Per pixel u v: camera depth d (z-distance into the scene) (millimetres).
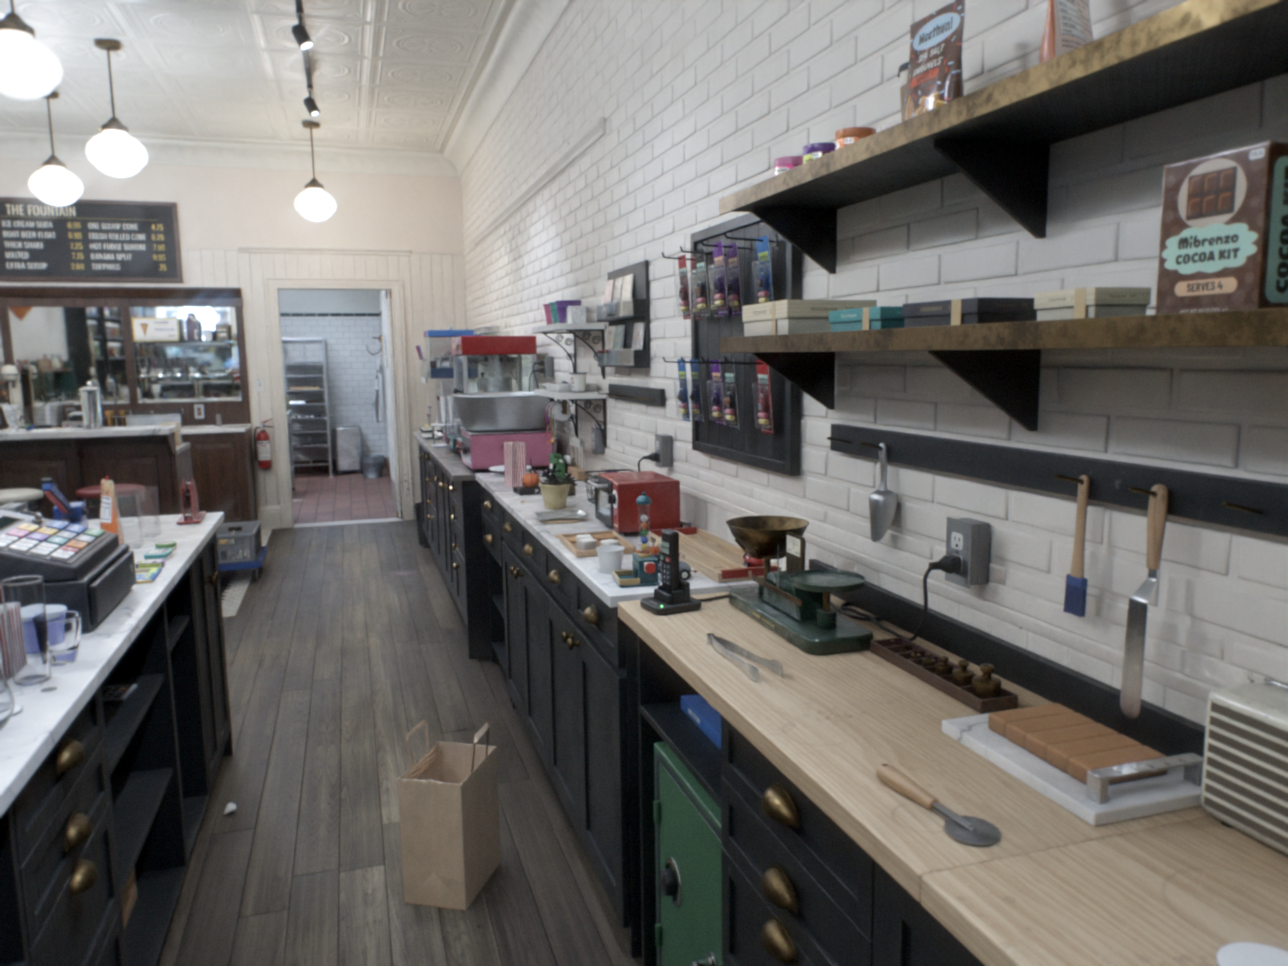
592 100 4023
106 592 2029
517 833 2956
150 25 4995
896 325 1607
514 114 5737
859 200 1965
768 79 2388
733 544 2627
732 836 1617
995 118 1282
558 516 3211
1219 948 878
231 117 6912
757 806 1490
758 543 1989
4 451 5724
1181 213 1048
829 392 2136
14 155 7376
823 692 1551
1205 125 1200
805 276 2264
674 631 1902
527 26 4895
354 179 8154
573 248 4477
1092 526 1421
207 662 3153
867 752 1317
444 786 2513
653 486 2886
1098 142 1368
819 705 1494
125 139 5228
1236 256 986
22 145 7358
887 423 1946
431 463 6290
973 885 987
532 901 2587
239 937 2443
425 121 7103
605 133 3845
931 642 1800
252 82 6042
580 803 2716
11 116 6794
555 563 2911
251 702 4114
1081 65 1062
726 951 1658
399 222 8309
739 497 2704
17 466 5758
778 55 2337
